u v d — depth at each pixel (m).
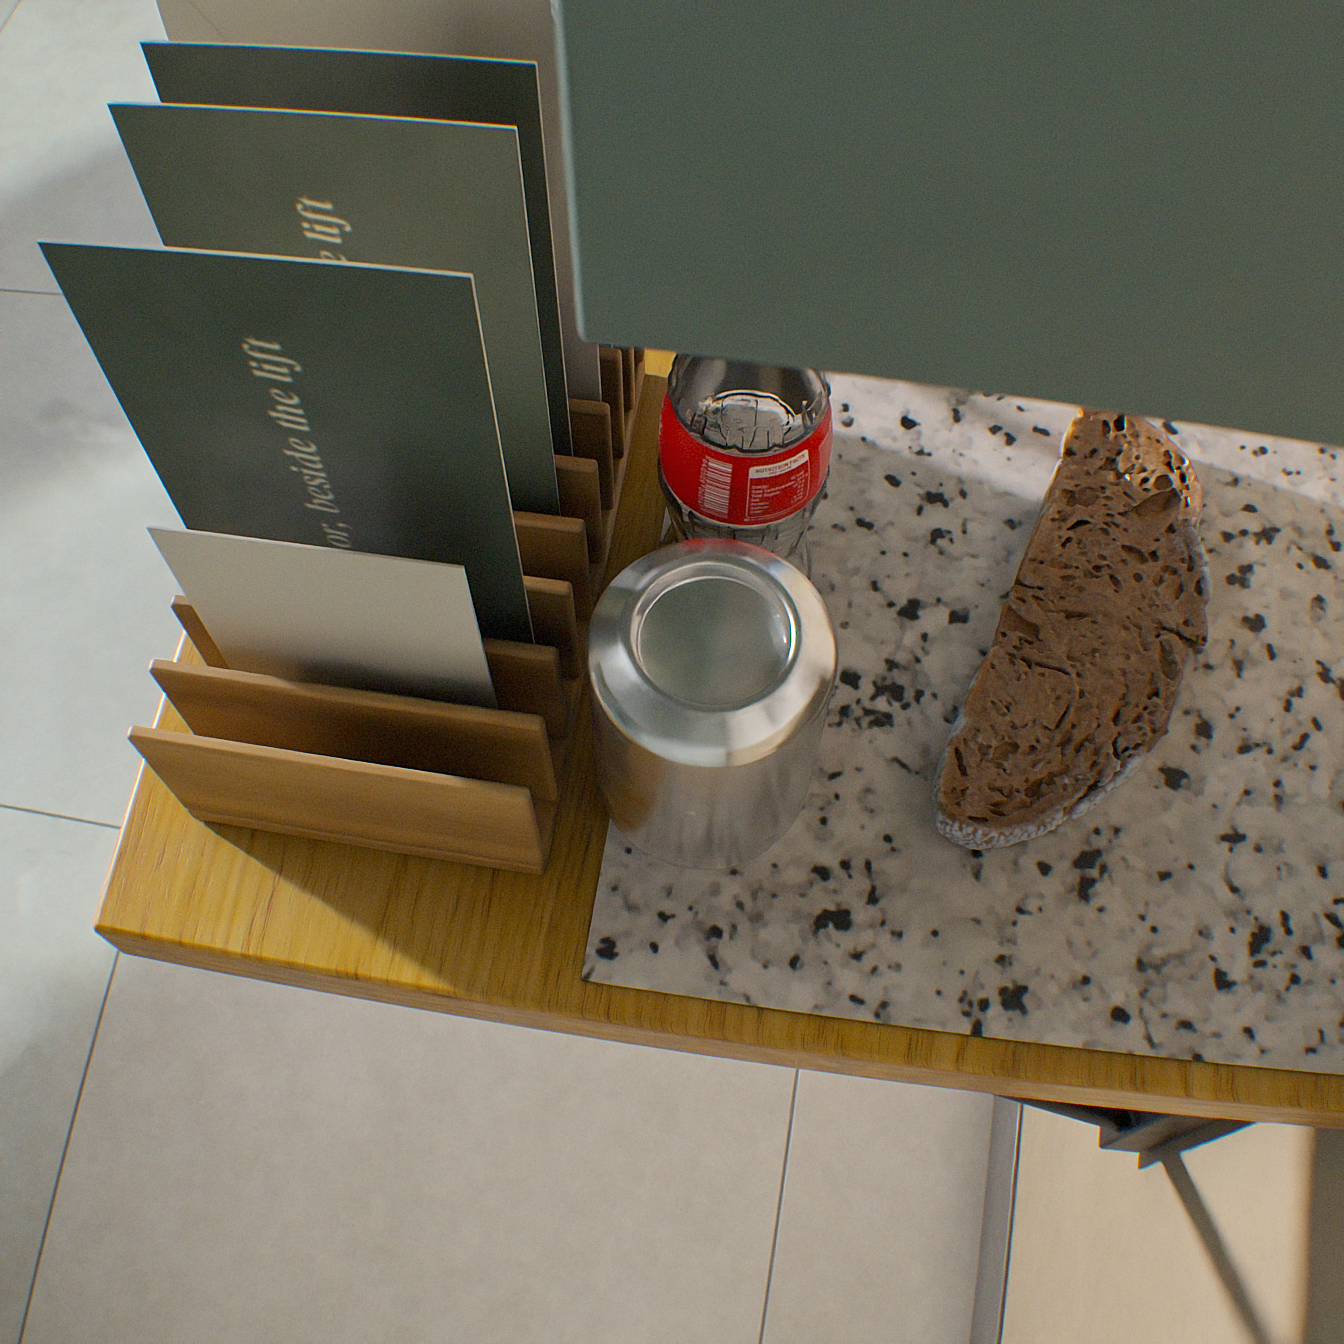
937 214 0.145
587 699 0.493
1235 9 0.116
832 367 0.171
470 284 0.295
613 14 0.129
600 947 0.453
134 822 0.473
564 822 0.473
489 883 0.464
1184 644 0.499
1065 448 0.515
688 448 0.412
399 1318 1.105
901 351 0.166
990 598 0.507
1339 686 0.491
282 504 0.390
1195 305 0.150
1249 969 0.446
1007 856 0.465
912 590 0.509
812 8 0.125
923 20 0.124
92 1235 1.130
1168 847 0.465
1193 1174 0.675
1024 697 0.476
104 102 1.721
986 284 0.154
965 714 0.472
